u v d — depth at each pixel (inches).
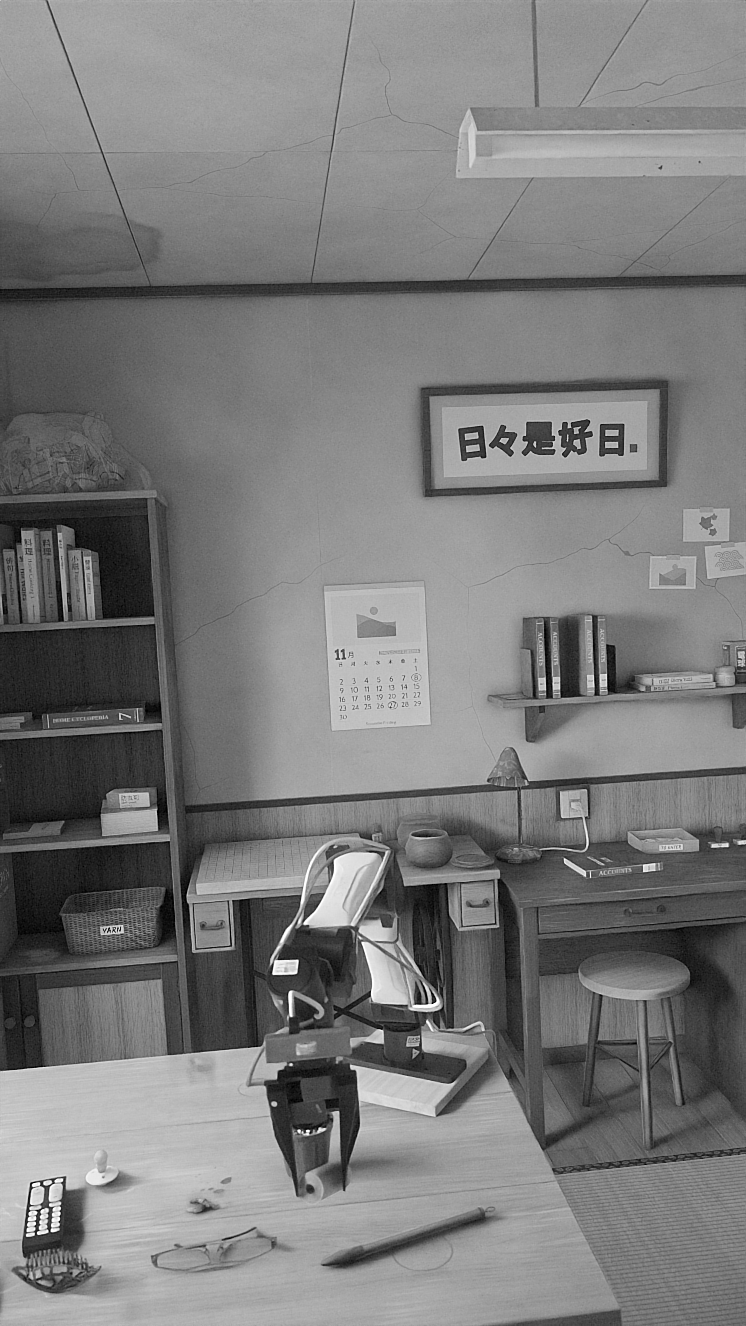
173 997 110.73
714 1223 95.41
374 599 121.66
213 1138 60.39
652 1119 108.78
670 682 119.74
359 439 120.19
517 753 117.57
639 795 126.99
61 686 118.21
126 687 118.99
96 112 74.21
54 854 119.58
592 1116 115.79
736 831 128.68
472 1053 68.12
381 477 120.79
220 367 117.91
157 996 110.78
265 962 123.64
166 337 117.03
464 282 119.54
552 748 125.47
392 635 122.21
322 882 105.68
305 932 50.52
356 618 121.60
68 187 87.31
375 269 113.88
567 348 121.95
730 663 123.07
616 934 126.99
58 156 81.18
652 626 125.63
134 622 107.33
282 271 112.95
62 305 115.58
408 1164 56.65
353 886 54.22
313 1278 47.63
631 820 127.13
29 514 116.92
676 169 58.71
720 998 118.26
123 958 110.05
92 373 116.48
